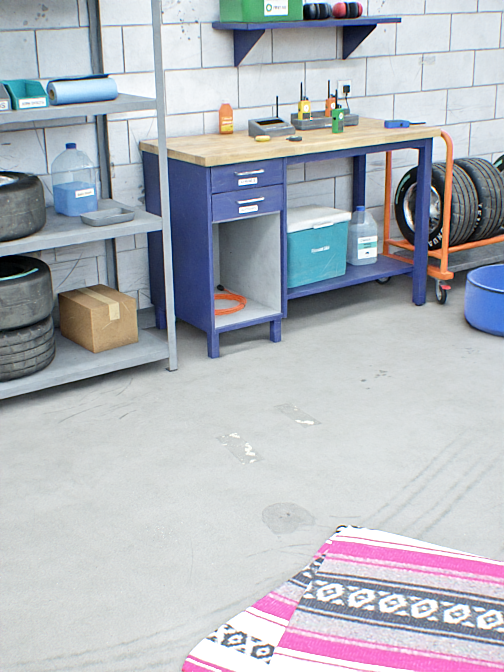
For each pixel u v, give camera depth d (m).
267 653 2.320
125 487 3.127
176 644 2.370
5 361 3.690
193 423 3.582
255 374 4.028
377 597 2.498
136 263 4.488
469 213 4.830
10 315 3.638
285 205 4.175
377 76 4.995
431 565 2.631
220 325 4.203
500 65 5.483
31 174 3.754
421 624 2.391
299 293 4.451
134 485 3.138
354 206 5.101
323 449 3.361
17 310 3.647
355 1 4.782
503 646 2.306
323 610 2.452
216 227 4.659
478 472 3.183
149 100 3.682
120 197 4.345
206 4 4.320
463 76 5.343
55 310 4.317
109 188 4.274
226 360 4.187
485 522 2.885
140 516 2.952
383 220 5.302
